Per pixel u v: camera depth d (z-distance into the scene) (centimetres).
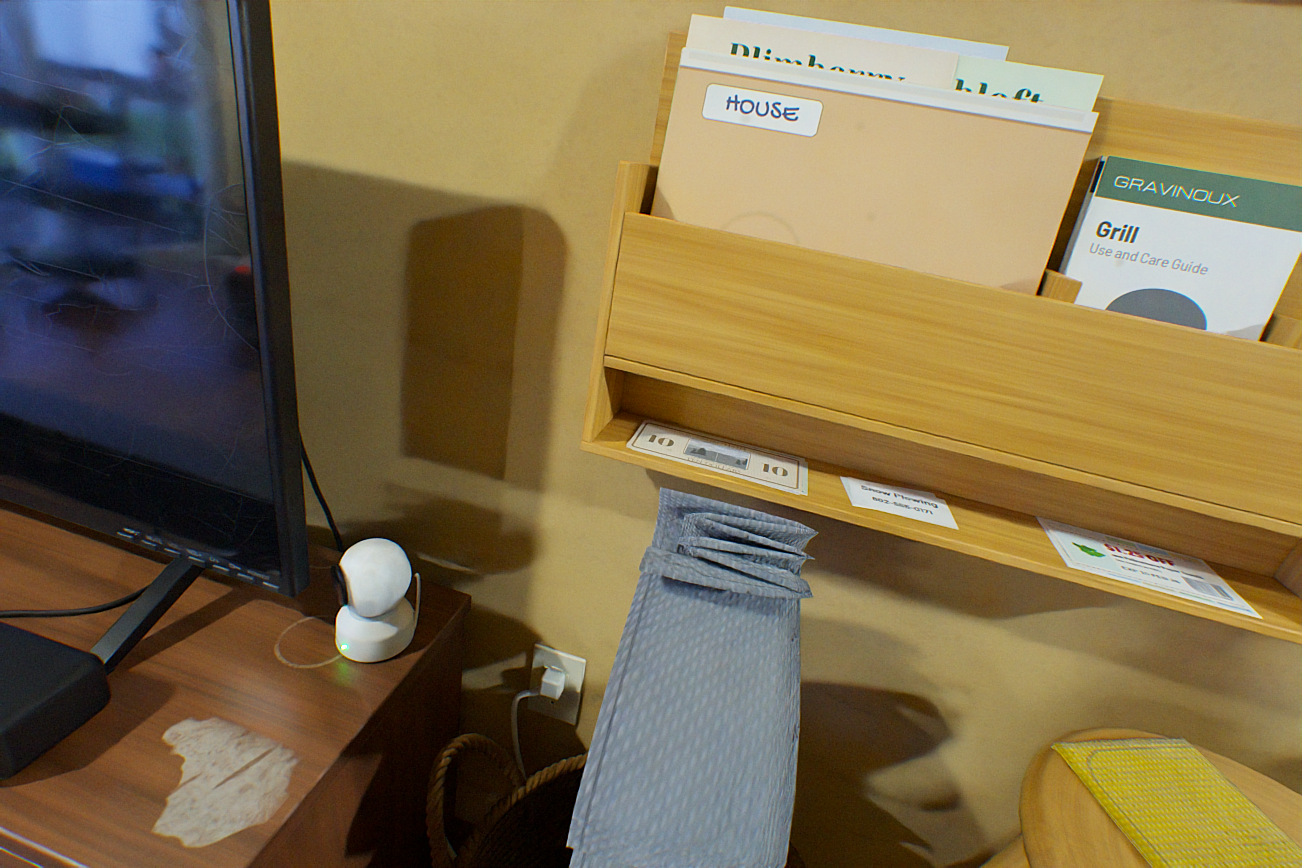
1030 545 50.0
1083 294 45.4
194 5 39.2
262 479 52.9
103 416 55.1
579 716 80.6
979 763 67.7
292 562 56.3
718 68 46.1
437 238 61.4
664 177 48.7
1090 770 46.5
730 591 47.3
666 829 35.1
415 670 60.7
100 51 42.1
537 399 65.1
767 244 44.3
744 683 40.6
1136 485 43.9
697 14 48.8
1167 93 43.3
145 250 47.2
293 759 49.5
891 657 65.6
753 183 47.4
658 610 44.8
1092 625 58.7
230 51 39.7
